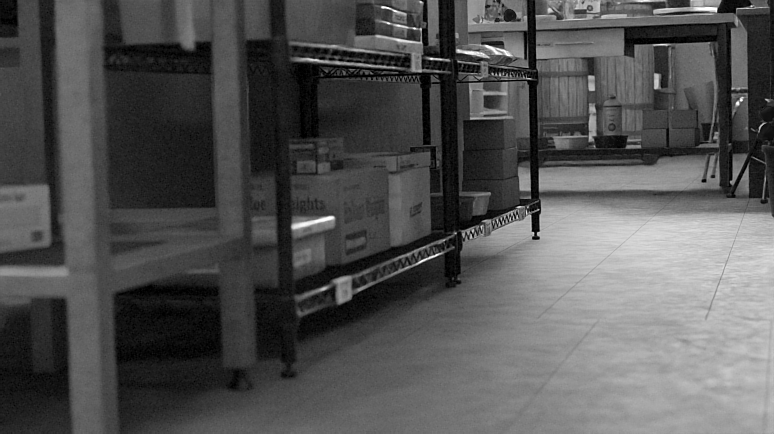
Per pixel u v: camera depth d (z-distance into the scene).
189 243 2.084
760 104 6.232
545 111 10.003
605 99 9.978
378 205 2.963
